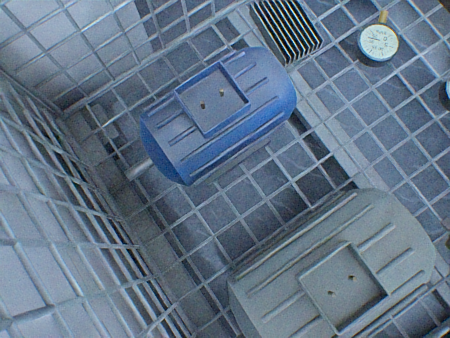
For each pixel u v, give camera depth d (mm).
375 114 784
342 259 445
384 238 455
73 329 387
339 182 761
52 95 651
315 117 654
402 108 786
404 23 819
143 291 702
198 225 751
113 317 499
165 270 608
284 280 457
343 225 468
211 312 602
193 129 505
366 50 641
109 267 403
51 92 643
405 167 764
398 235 454
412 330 711
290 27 643
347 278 441
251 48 547
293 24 646
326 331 445
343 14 825
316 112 649
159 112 522
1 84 558
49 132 535
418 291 478
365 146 773
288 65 662
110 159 648
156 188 765
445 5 673
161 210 757
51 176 421
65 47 573
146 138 522
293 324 439
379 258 450
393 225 453
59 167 474
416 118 781
